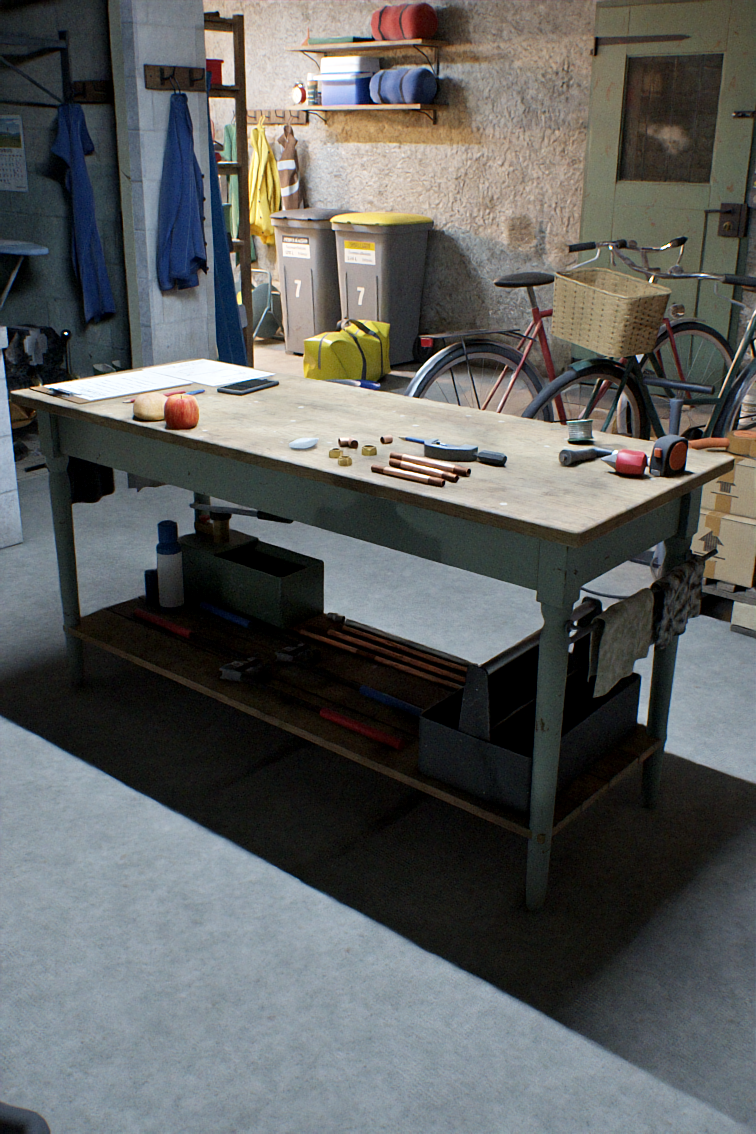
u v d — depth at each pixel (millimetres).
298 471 2171
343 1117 1707
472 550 2027
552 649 1953
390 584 3734
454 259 7151
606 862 2312
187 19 4703
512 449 2268
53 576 3778
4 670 3116
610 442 2326
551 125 6475
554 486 2031
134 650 2822
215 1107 1723
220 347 5506
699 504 2257
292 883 2239
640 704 2957
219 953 2046
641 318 3572
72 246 5336
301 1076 1781
